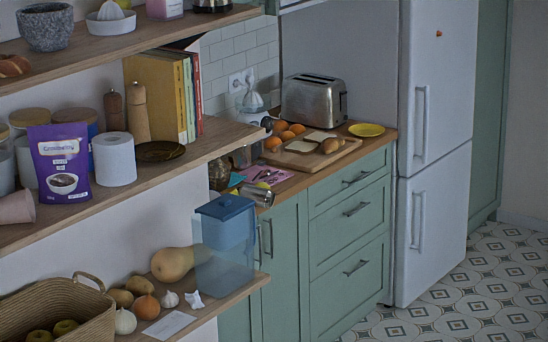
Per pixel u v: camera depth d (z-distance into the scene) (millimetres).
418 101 3836
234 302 2623
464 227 4496
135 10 2432
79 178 2104
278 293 3487
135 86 2389
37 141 2070
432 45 3826
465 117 4229
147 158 2348
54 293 2416
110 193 2171
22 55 2047
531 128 4775
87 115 2268
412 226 4047
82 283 2568
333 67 3962
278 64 4133
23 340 2363
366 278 4007
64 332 2345
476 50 4172
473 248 4784
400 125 3850
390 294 4187
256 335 3419
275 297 3477
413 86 3773
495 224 5036
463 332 4050
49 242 2437
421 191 3942
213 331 3101
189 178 2831
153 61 2395
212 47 3759
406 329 4091
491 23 4441
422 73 3810
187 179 2824
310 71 4045
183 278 2731
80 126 2072
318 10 3909
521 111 4779
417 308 4253
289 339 3622
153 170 2294
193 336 3021
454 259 4487
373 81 3859
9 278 2354
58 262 2479
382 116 3890
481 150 4671
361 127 3862
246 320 3360
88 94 2431
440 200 4213
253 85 4026
